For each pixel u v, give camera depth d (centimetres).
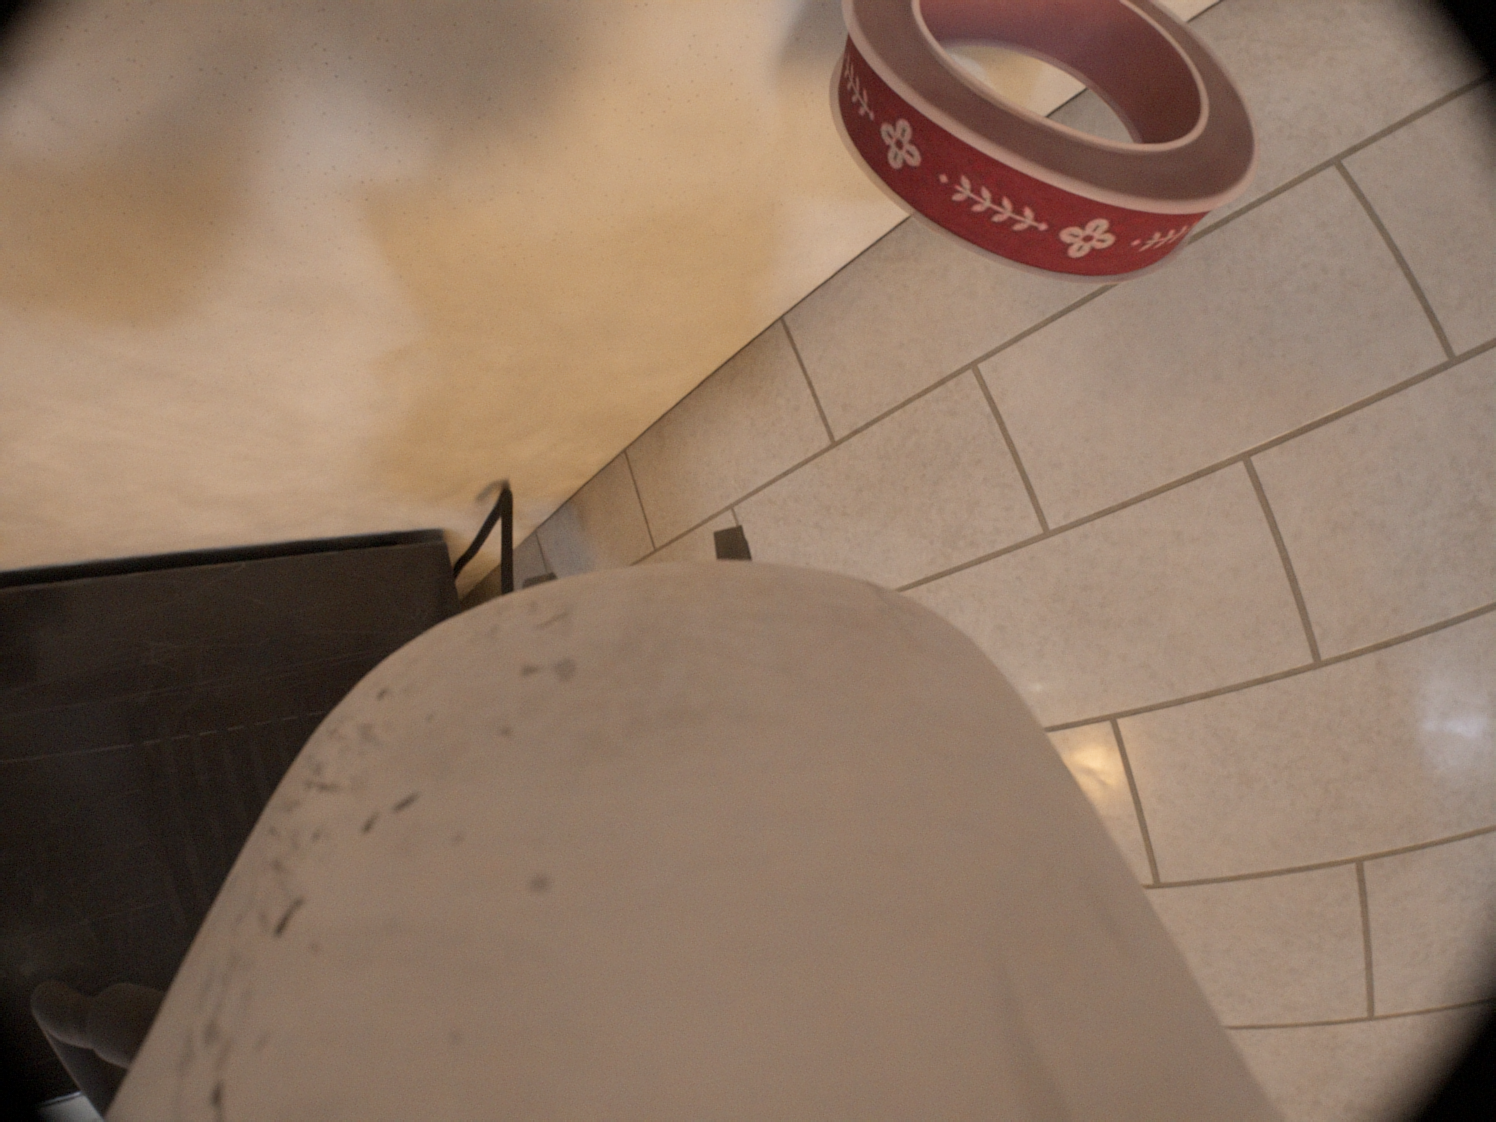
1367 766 12.5
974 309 21.2
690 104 14.3
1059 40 11.7
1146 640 17.9
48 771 18.1
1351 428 12.6
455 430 27.9
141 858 20.0
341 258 14.9
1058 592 20.1
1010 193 9.4
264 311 15.3
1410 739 11.6
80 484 17.6
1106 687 19.0
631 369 28.5
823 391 26.7
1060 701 20.3
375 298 17.2
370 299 17.1
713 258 21.9
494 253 17.5
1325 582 13.6
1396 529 11.9
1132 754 18.4
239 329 15.4
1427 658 11.3
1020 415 20.5
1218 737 16.2
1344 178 11.3
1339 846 13.0
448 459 30.6
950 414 22.5
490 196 15.2
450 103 11.7
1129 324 17.2
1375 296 11.5
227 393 17.9
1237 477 15.4
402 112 11.4
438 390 24.0
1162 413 16.9
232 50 7.9
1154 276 16.3
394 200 13.9
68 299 10.6
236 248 12.6
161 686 23.8
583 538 42.8
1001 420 21.0
